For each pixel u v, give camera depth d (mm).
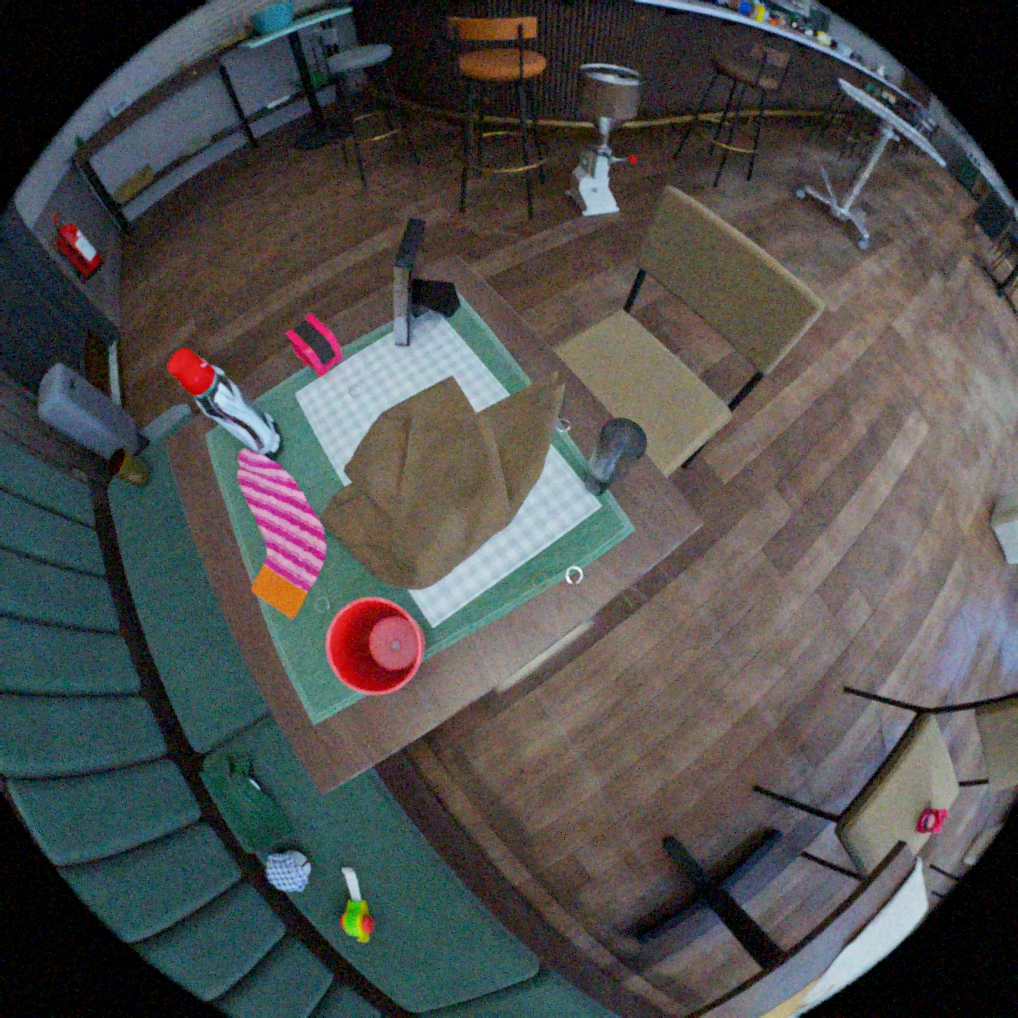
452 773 1108
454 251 1718
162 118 1588
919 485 1359
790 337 690
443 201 1846
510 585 538
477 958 575
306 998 376
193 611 806
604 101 1203
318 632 520
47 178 824
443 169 1953
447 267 710
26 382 809
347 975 574
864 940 293
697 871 940
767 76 1257
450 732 1147
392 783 875
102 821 365
